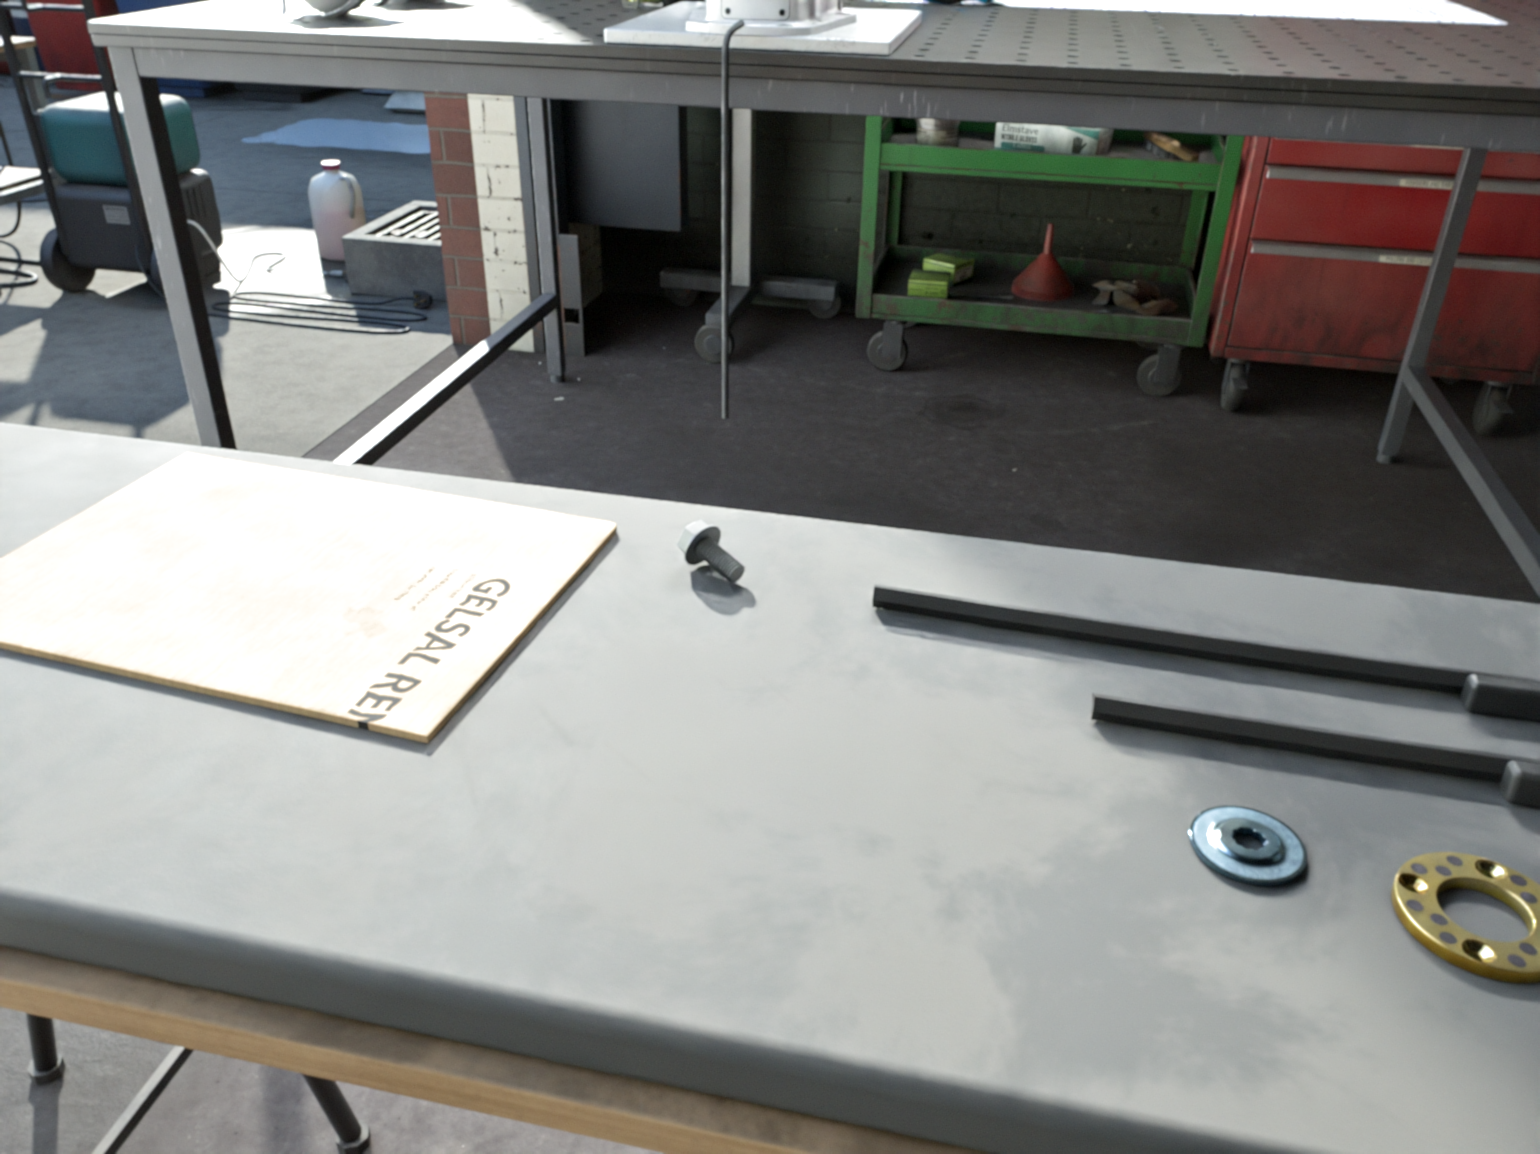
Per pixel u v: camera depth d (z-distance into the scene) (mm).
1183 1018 415
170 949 444
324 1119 1221
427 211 3737
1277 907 460
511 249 2993
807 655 601
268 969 437
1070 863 479
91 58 6229
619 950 437
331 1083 1155
